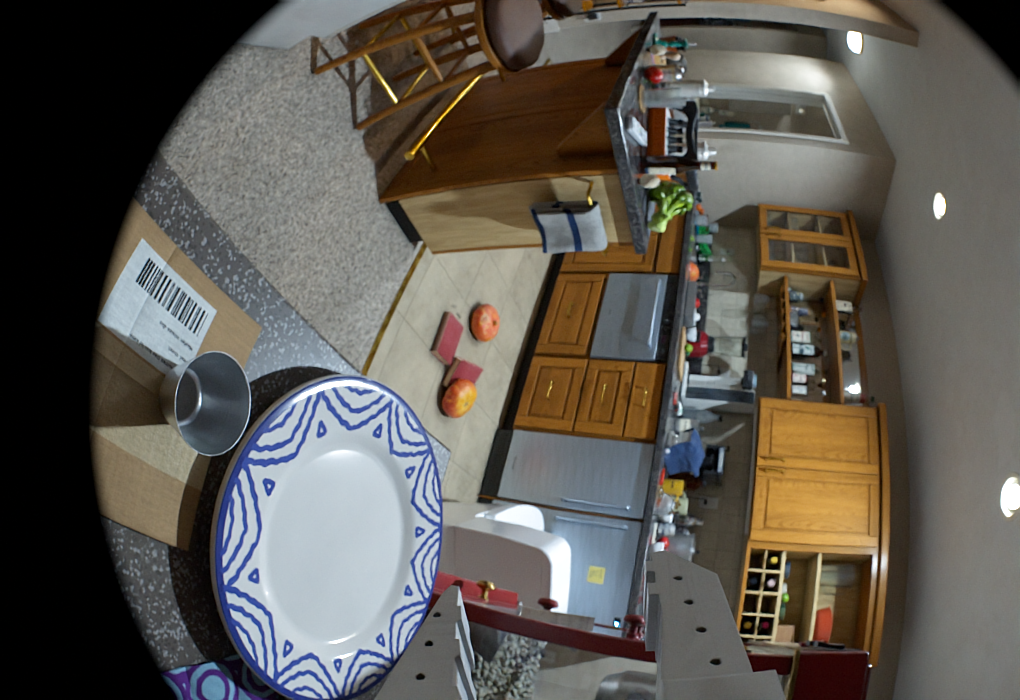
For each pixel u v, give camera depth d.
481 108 1.590
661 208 1.380
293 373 0.274
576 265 2.924
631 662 2.385
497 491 2.361
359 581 0.333
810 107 4.029
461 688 0.076
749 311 3.259
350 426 0.315
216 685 0.175
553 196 1.325
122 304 0.126
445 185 1.332
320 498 0.293
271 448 0.235
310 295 1.185
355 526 0.332
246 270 0.219
